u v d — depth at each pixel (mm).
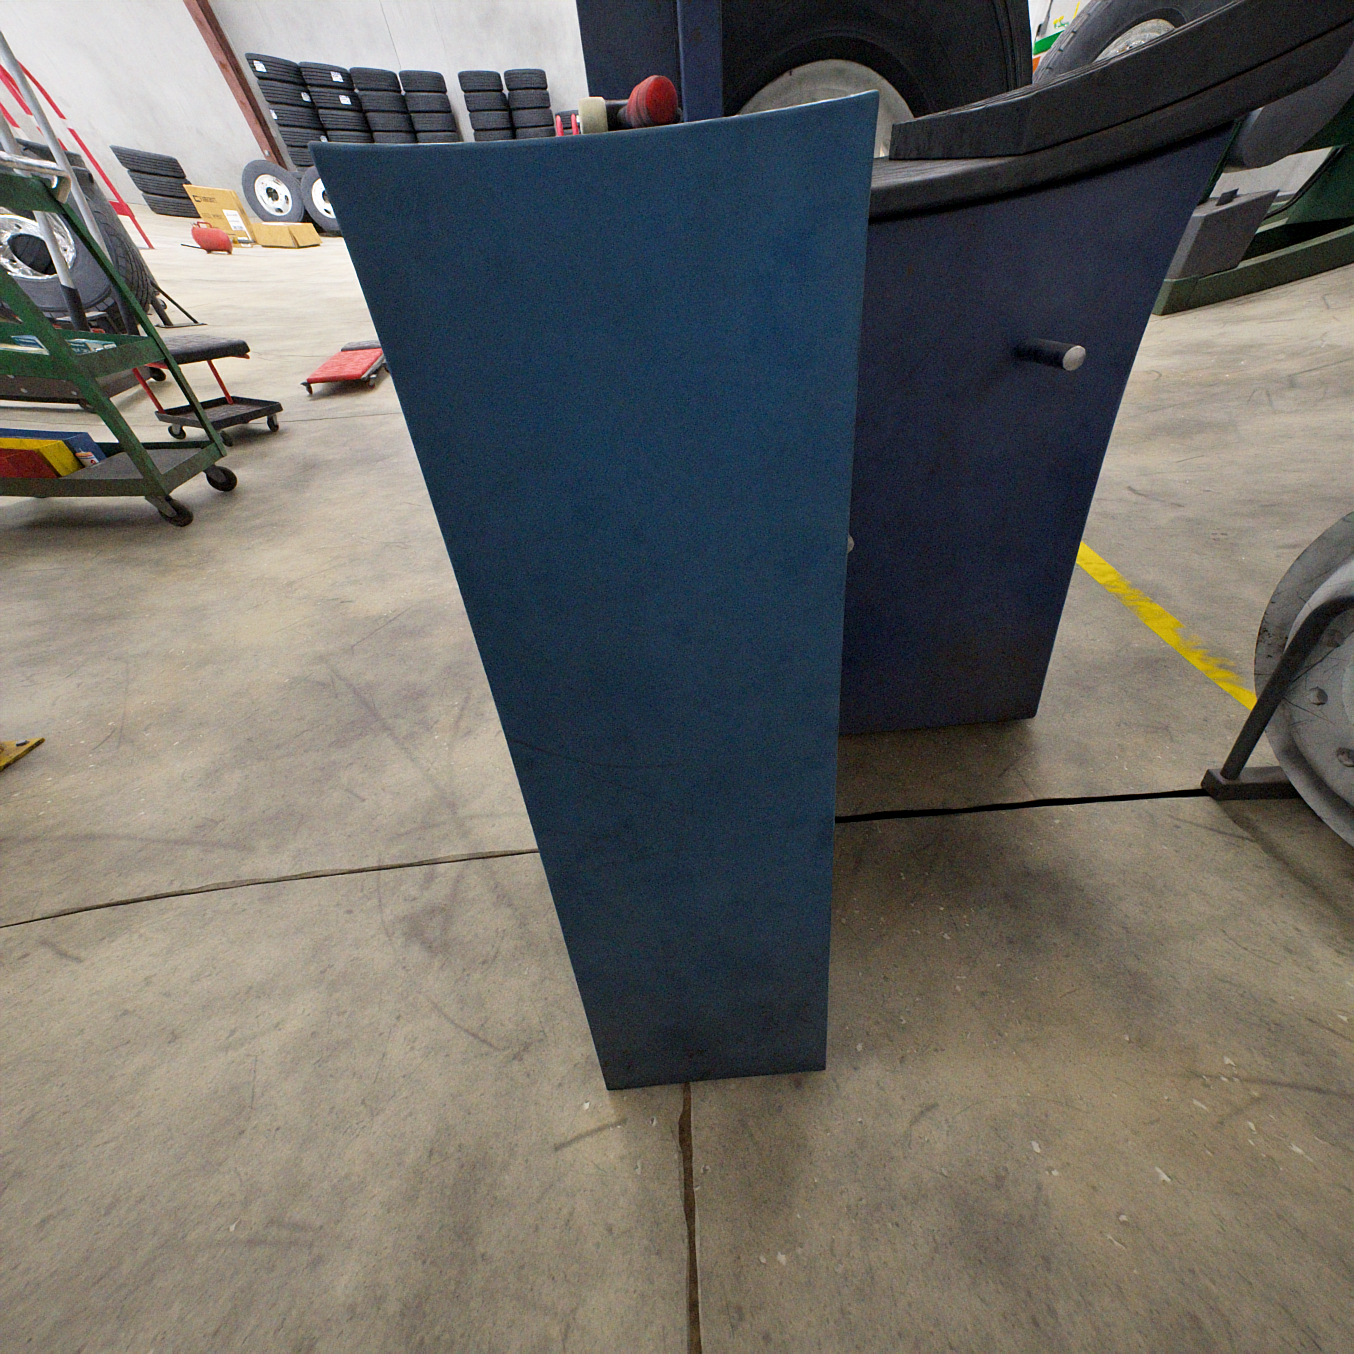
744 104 1636
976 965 1062
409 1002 1097
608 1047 906
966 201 926
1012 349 1046
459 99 19255
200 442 3012
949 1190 857
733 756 641
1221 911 1113
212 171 20129
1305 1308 821
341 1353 826
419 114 18534
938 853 1227
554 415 465
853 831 1280
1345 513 2036
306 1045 1065
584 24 1284
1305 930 1093
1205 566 1900
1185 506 2182
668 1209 861
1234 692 1499
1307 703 1148
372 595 2204
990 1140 891
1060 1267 815
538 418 465
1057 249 983
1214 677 1541
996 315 1020
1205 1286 819
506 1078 993
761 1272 814
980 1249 822
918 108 1655
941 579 1254
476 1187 900
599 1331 798
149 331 2777
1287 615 1242
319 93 18434
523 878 1263
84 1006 1175
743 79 1601
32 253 5848
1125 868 1178
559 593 538
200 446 3020
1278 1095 937
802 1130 910
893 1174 869
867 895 1171
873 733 1487
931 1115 913
